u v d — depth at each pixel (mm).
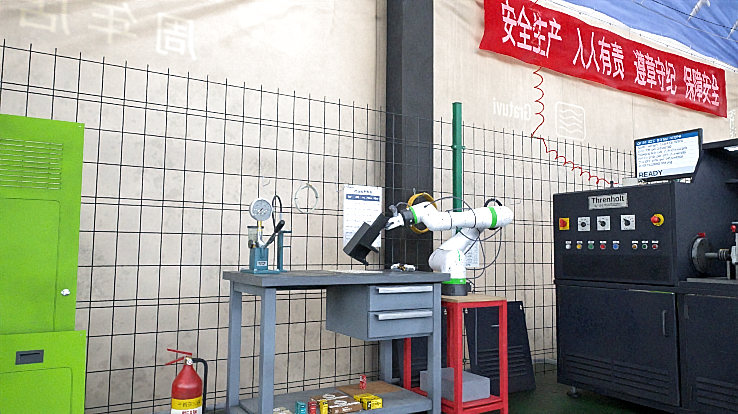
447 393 2816
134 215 2910
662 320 2897
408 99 3484
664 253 2951
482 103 4346
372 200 3178
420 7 3591
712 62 6400
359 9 3773
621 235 3175
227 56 3239
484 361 3458
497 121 4422
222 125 3198
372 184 3739
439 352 2674
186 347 3008
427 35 3606
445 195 4077
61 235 2236
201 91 3143
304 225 3442
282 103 3414
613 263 3209
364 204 3147
